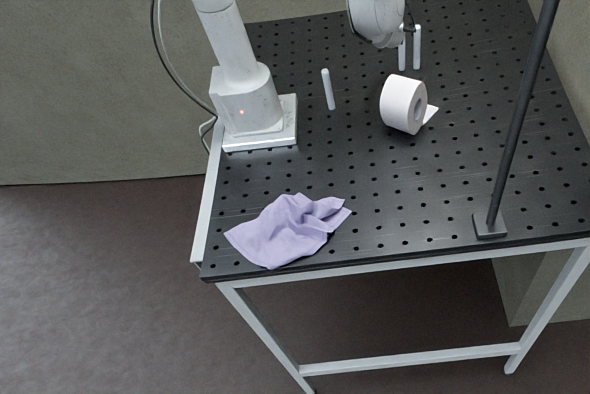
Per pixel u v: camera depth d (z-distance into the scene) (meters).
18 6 1.374
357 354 1.371
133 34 1.430
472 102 0.794
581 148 0.699
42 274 1.694
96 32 1.428
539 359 1.295
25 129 1.726
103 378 1.425
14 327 1.570
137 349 1.473
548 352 1.304
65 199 1.911
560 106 0.762
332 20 0.991
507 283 1.325
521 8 0.922
